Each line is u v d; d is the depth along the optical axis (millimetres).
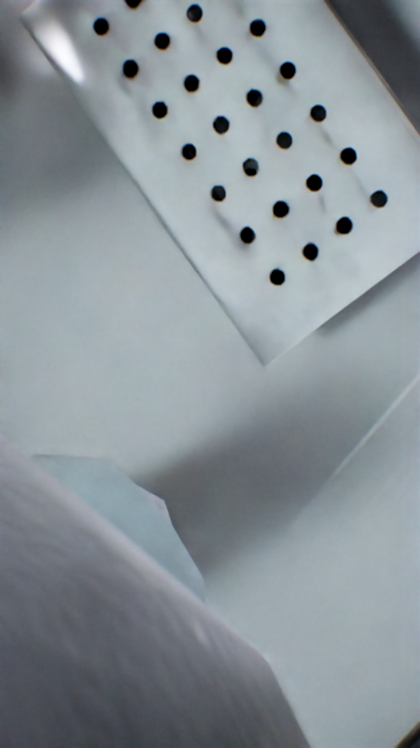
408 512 267
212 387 273
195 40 254
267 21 251
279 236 254
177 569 96
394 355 264
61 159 276
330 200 251
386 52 258
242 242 256
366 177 249
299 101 251
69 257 278
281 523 273
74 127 274
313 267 254
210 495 276
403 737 272
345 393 267
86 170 275
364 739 274
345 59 248
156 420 277
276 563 274
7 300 282
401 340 263
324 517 271
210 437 275
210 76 254
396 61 258
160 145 258
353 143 249
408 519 267
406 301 262
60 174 276
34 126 276
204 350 273
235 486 274
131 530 95
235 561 276
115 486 97
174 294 273
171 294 273
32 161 277
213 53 254
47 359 281
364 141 249
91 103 260
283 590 274
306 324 255
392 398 265
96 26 269
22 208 279
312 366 268
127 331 276
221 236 257
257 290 257
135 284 275
